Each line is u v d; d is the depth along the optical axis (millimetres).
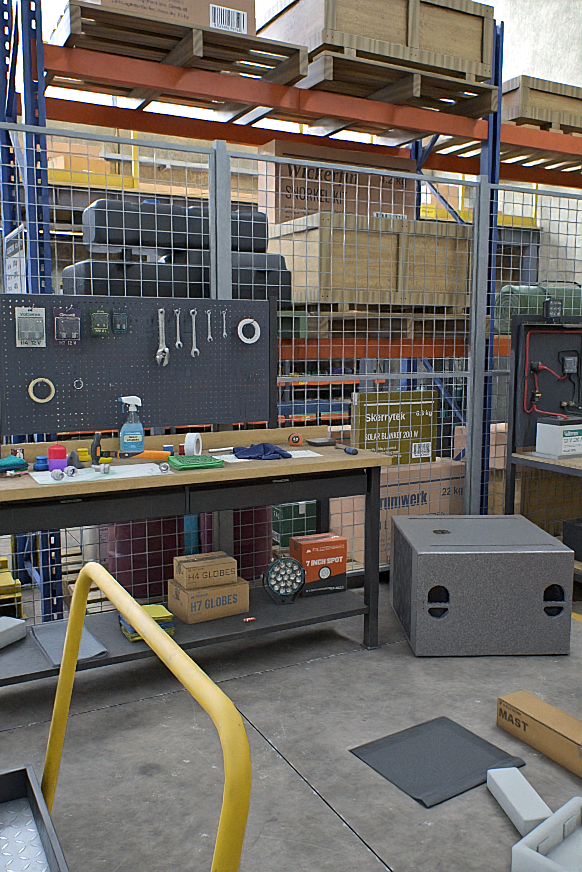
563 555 3388
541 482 5155
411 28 4102
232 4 3703
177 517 3844
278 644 3567
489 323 4480
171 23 3465
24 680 2793
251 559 4056
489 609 3405
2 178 4057
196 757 2608
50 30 7497
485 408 4527
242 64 4016
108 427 3358
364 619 3537
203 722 2844
